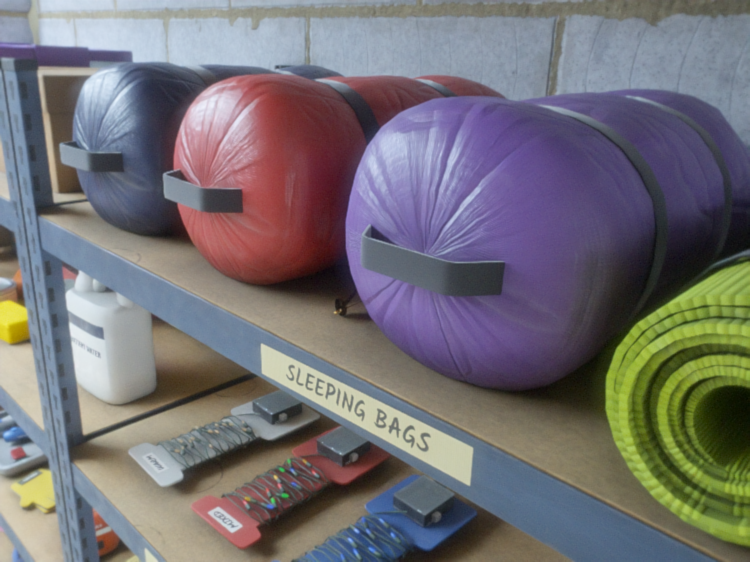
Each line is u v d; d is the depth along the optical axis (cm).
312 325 51.3
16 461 146.7
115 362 103.9
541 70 77.9
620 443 31.8
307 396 47.9
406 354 47.1
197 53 127.5
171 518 81.9
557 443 37.0
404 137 40.6
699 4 64.7
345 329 50.9
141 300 64.4
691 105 54.3
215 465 92.6
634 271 37.1
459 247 37.9
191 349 127.6
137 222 70.4
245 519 79.6
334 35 100.5
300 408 103.0
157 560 76.7
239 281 60.2
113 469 90.8
